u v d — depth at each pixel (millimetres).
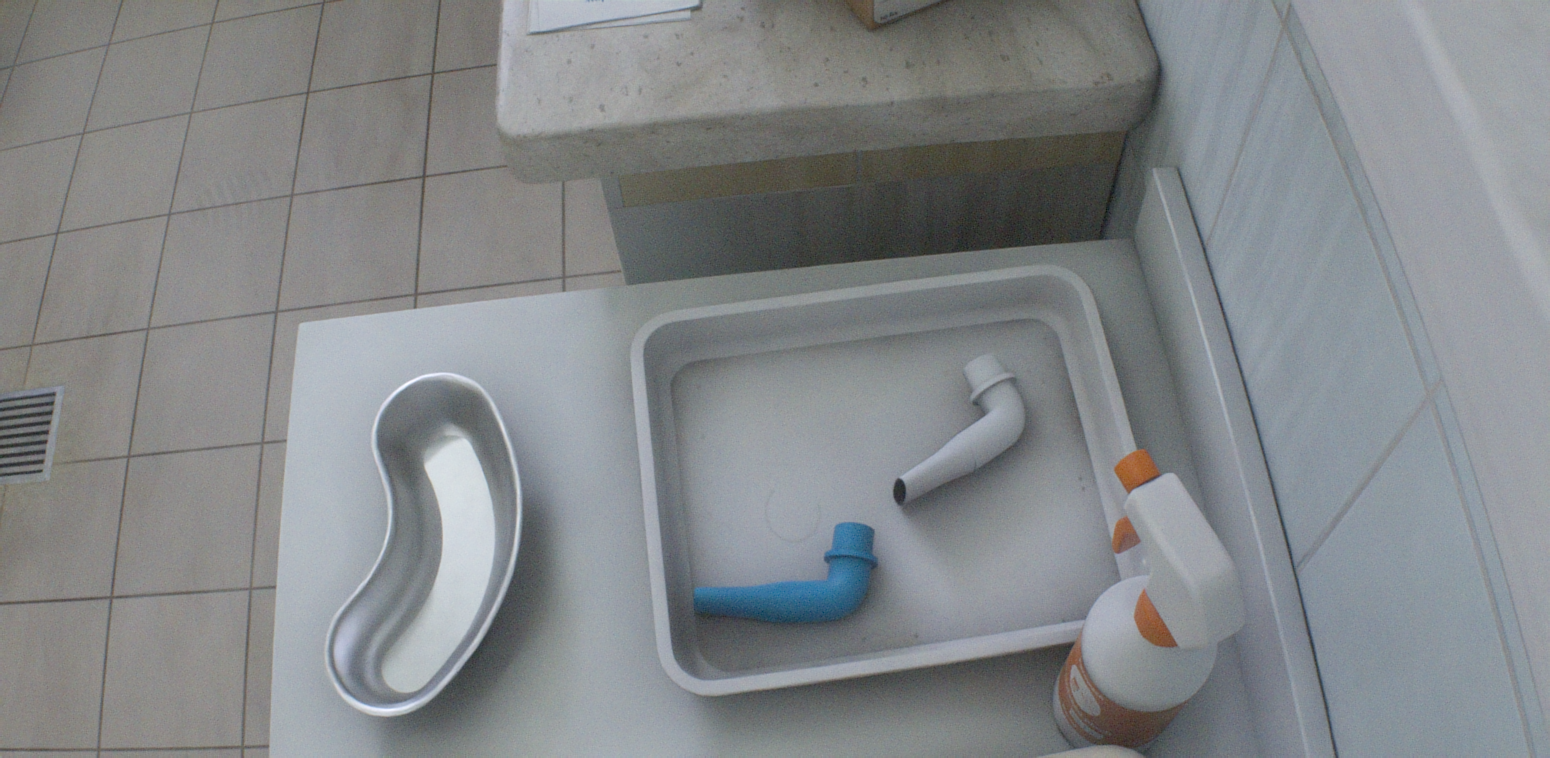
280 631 727
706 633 715
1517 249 91
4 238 1851
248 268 1788
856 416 774
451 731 696
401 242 1793
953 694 694
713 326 787
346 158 1874
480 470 770
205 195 1859
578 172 796
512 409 791
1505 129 95
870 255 967
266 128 1916
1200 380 724
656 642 716
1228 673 689
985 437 736
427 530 747
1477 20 101
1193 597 507
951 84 768
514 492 726
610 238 1776
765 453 766
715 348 798
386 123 1902
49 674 1501
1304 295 605
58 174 1906
